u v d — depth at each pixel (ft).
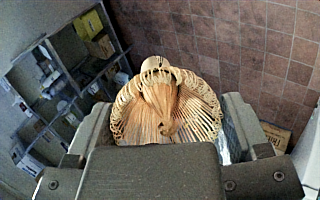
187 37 5.852
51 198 0.190
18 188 6.786
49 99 6.701
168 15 5.657
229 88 6.256
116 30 7.790
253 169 0.197
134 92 0.477
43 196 0.191
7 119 6.000
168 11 5.539
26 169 5.893
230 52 5.245
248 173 0.194
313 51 3.522
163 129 0.340
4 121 5.904
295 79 4.366
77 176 0.217
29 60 6.222
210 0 4.467
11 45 3.686
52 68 6.211
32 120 6.936
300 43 3.654
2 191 5.931
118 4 6.566
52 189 0.200
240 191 0.179
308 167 2.837
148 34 6.829
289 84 4.599
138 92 0.512
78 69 7.993
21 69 6.053
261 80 5.188
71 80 5.927
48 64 6.025
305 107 4.652
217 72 6.108
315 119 3.708
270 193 0.167
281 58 4.284
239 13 4.236
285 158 0.198
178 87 0.511
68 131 8.551
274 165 0.194
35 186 7.565
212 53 5.695
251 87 5.618
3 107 5.774
